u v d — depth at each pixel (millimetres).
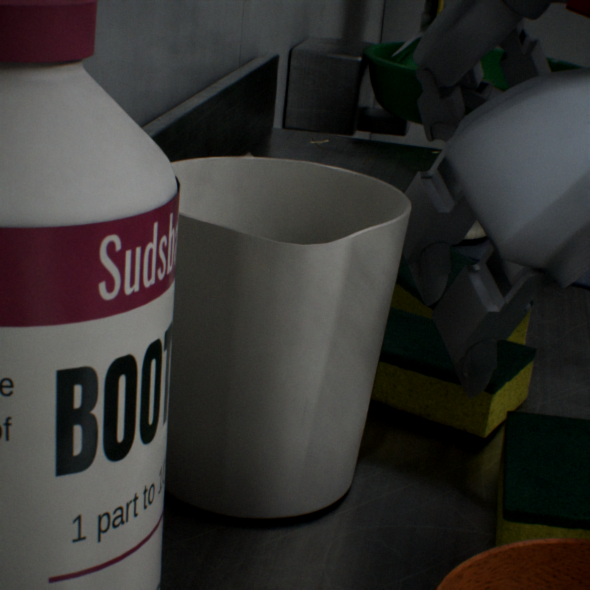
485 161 493
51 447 304
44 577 317
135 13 817
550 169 473
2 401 295
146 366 320
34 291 287
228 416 477
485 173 490
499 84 1304
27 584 316
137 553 339
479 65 916
